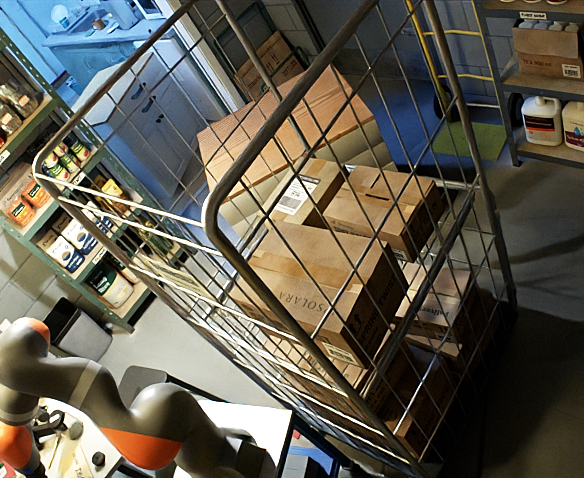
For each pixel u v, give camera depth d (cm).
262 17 366.3
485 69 291.9
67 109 256.3
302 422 171.6
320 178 168.2
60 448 186.1
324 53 89.5
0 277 288.4
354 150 225.7
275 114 84.1
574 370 192.0
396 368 171.7
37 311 309.9
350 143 222.9
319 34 366.5
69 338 298.1
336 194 158.1
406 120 327.4
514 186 259.5
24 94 245.0
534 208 246.1
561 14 179.7
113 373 305.7
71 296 324.1
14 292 296.7
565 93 208.5
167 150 389.1
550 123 236.5
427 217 145.3
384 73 359.4
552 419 184.9
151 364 296.6
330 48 89.9
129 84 359.1
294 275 135.6
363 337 127.6
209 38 344.5
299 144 226.2
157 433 131.9
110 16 451.4
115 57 451.1
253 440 164.2
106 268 307.9
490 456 187.8
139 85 365.9
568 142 239.5
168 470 247.6
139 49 134.4
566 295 212.3
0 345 127.1
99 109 356.4
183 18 325.3
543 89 215.1
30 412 141.0
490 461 186.6
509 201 255.4
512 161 265.2
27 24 577.2
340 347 129.0
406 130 321.7
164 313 317.8
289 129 236.5
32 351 130.0
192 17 331.1
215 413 178.4
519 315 217.5
